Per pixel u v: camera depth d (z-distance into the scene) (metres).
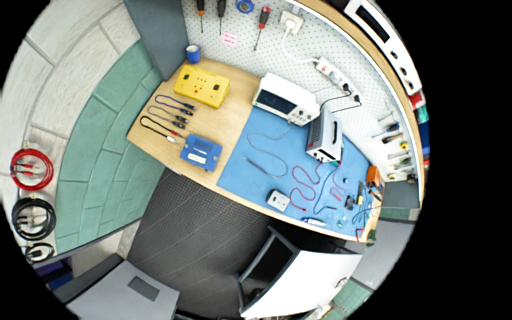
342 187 0.508
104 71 0.333
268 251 1.203
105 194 0.610
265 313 0.417
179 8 0.366
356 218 0.442
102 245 1.194
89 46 0.209
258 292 0.926
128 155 0.737
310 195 0.516
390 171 0.350
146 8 0.249
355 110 0.389
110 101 0.440
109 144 0.541
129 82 0.490
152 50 0.432
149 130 0.607
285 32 0.329
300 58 0.401
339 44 0.216
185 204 1.371
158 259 1.199
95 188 0.513
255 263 0.993
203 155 0.525
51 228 0.165
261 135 0.586
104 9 0.152
